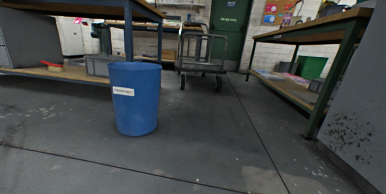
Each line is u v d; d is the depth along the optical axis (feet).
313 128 3.266
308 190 2.093
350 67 2.574
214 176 2.183
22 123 3.050
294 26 4.254
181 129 3.335
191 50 11.866
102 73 4.231
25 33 4.490
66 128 3.001
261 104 5.364
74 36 12.129
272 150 2.877
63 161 2.215
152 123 3.068
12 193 1.731
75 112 3.659
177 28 9.272
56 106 3.882
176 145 2.790
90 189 1.841
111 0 3.247
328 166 2.592
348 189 2.174
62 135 2.783
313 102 3.434
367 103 2.238
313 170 2.467
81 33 12.876
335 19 2.866
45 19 4.959
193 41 11.614
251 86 7.971
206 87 6.963
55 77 4.142
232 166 2.399
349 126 2.457
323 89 3.039
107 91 5.310
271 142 3.133
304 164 2.583
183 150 2.674
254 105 5.202
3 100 3.973
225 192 1.952
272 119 4.227
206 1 10.589
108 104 4.267
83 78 4.004
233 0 10.766
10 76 6.078
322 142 2.936
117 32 12.342
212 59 12.351
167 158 2.452
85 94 4.858
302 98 3.727
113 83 2.600
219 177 2.173
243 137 3.229
